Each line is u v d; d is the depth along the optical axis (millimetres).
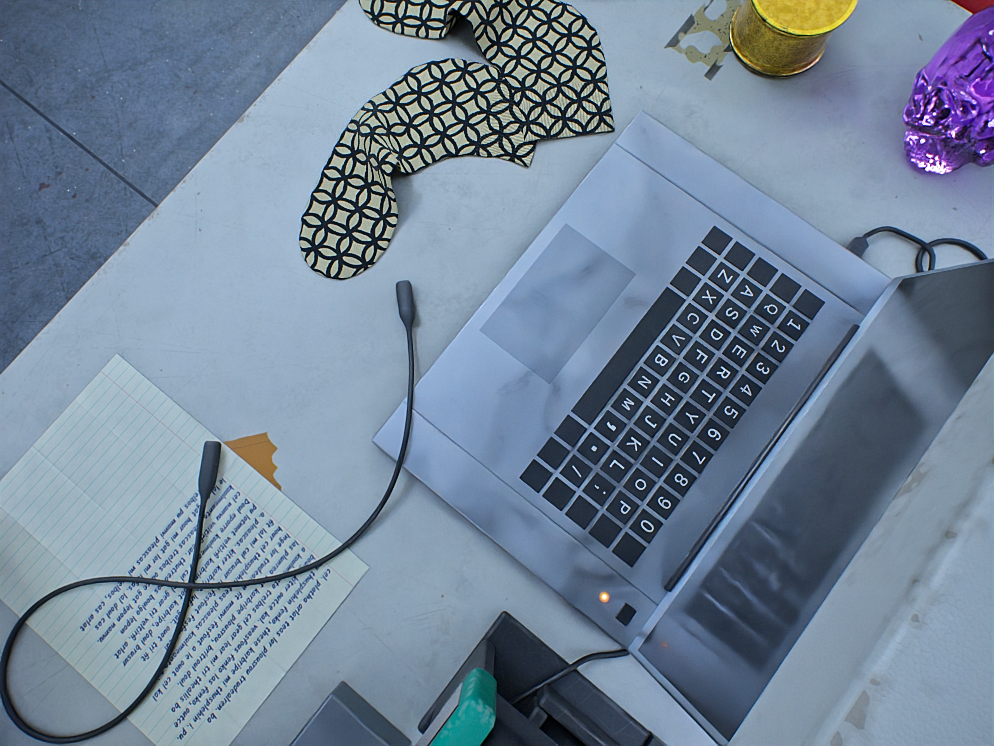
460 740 253
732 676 325
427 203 487
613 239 465
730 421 439
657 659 380
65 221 1298
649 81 501
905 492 88
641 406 443
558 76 501
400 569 440
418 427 443
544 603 434
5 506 453
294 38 1362
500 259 478
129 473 455
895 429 349
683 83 501
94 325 475
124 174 1314
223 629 435
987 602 71
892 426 352
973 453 80
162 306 477
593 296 457
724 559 392
